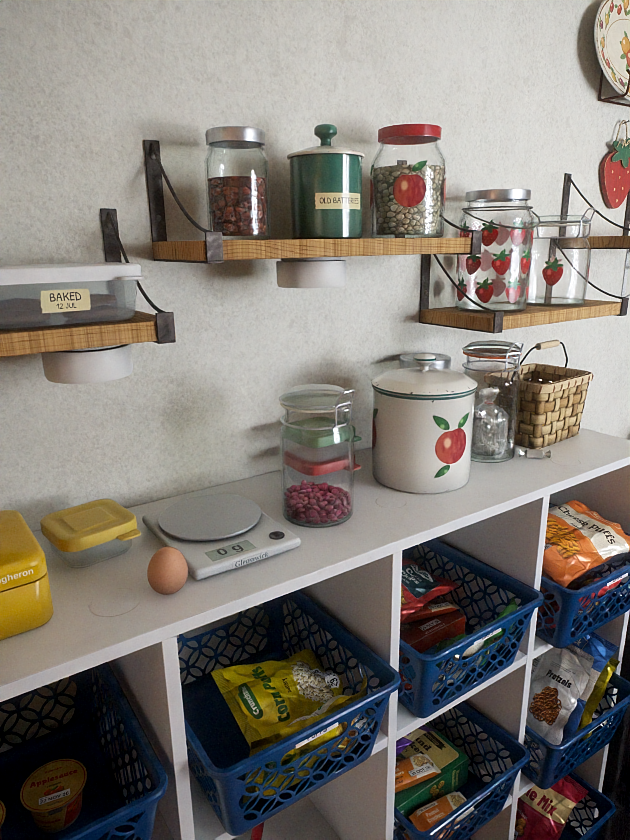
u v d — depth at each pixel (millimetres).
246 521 763
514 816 1108
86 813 732
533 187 1198
